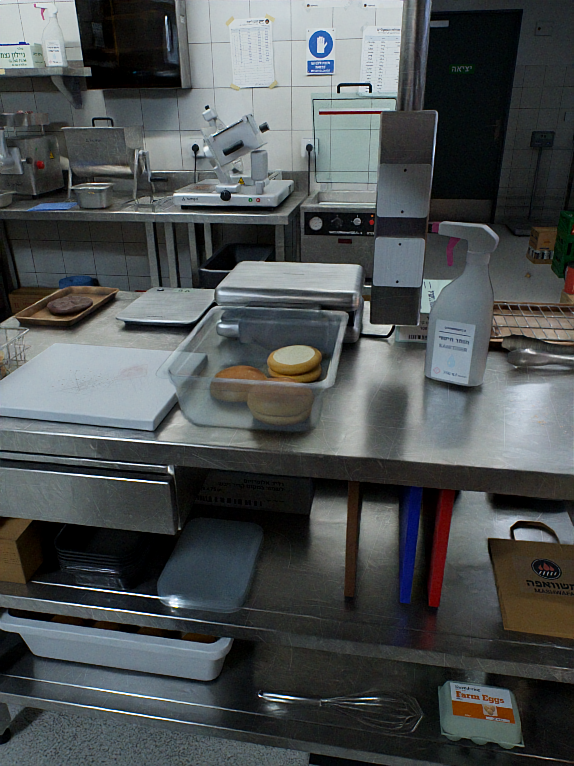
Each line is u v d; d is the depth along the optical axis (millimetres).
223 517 1345
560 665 987
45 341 1255
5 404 956
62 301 1448
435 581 1060
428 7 884
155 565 1210
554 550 1220
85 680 1311
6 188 2993
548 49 5940
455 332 993
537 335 1244
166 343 1236
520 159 6410
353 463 842
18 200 2991
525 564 1185
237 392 980
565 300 3950
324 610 1099
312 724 1212
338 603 1114
